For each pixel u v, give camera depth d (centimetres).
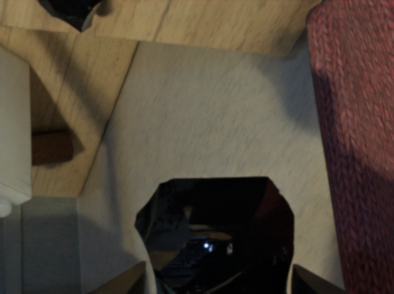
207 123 86.4
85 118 127.2
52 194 145.3
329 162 38.0
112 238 123.4
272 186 26.9
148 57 110.2
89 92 121.8
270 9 58.5
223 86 82.5
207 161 85.7
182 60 95.9
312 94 63.9
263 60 73.3
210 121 85.5
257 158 73.3
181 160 94.0
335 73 39.2
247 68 76.8
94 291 24.4
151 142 106.3
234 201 26.4
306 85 64.9
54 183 142.2
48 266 141.5
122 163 120.3
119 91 122.7
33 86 119.0
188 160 91.6
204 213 26.1
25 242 142.5
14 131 105.6
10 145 103.9
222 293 25.9
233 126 79.3
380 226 34.3
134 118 115.3
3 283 137.5
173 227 26.1
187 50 94.3
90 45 113.0
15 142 104.9
